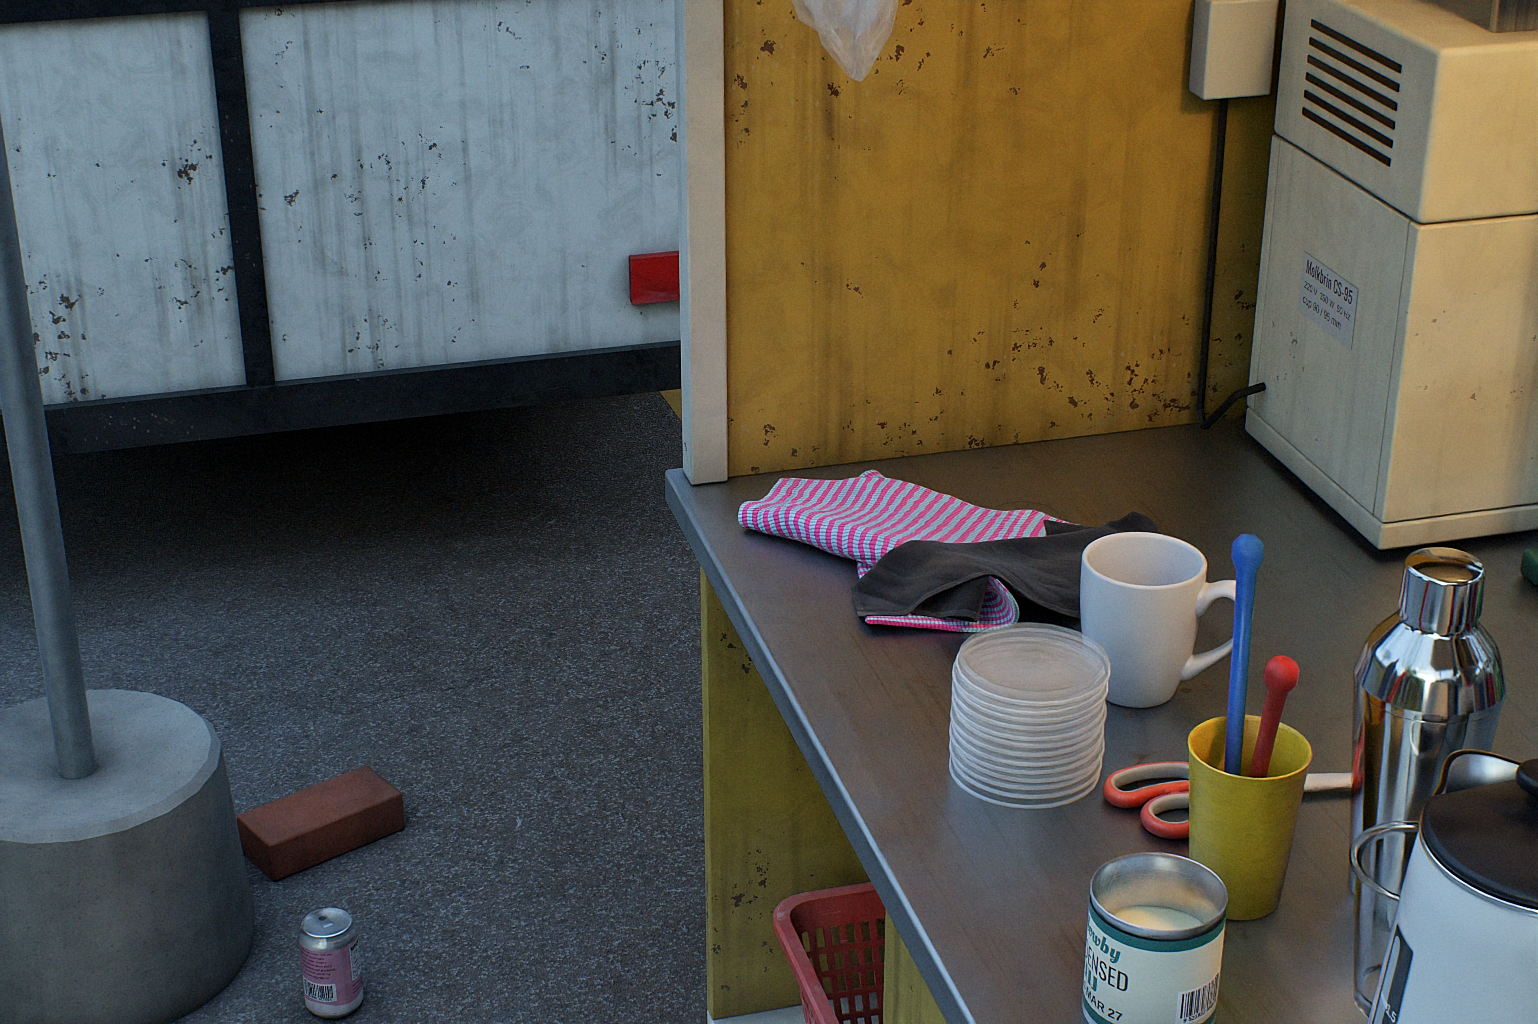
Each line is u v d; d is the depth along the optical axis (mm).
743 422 1942
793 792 2104
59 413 3283
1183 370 2032
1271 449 1980
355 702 3282
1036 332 1978
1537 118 1692
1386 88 1727
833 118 1850
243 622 3492
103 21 3093
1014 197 1920
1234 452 2004
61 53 3097
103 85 3128
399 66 3221
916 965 1407
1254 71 1891
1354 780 1391
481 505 3849
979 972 1356
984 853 1465
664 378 3503
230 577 3623
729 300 1893
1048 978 1351
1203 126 1937
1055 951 1374
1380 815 1376
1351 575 1799
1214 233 1967
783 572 1807
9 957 2573
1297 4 1844
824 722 1607
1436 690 1324
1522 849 1070
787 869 2138
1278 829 1369
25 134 3129
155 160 3189
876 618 1721
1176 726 1601
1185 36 1899
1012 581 1725
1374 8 1755
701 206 1842
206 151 3202
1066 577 1755
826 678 1661
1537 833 1080
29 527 2499
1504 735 1589
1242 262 2002
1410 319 1737
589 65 3290
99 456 4027
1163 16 1886
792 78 1827
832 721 1608
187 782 2598
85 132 3148
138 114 3157
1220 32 1869
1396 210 1738
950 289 1940
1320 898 1420
